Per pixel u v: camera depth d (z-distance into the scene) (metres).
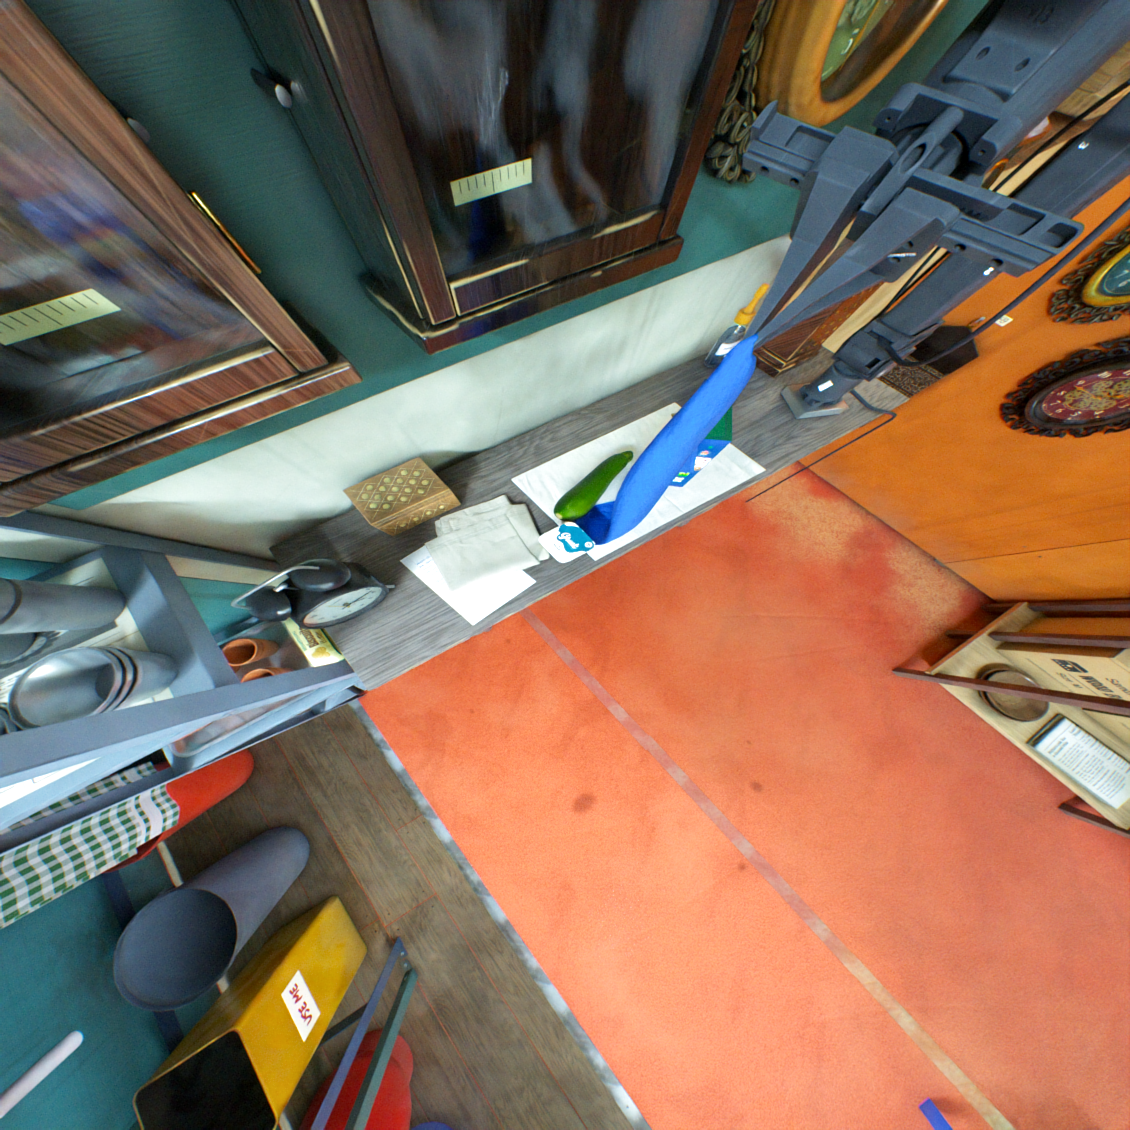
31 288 0.160
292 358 0.184
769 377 0.549
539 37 0.167
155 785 0.518
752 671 1.116
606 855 0.950
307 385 0.201
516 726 1.061
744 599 1.198
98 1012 0.707
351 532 0.456
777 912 0.907
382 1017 0.839
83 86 0.092
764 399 0.533
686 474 0.437
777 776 1.014
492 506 0.465
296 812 0.984
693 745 1.042
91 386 0.194
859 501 1.294
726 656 1.132
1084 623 0.948
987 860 0.945
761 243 0.400
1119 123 0.215
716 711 1.075
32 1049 0.629
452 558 0.435
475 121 0.183
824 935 0.891
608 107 0.206
